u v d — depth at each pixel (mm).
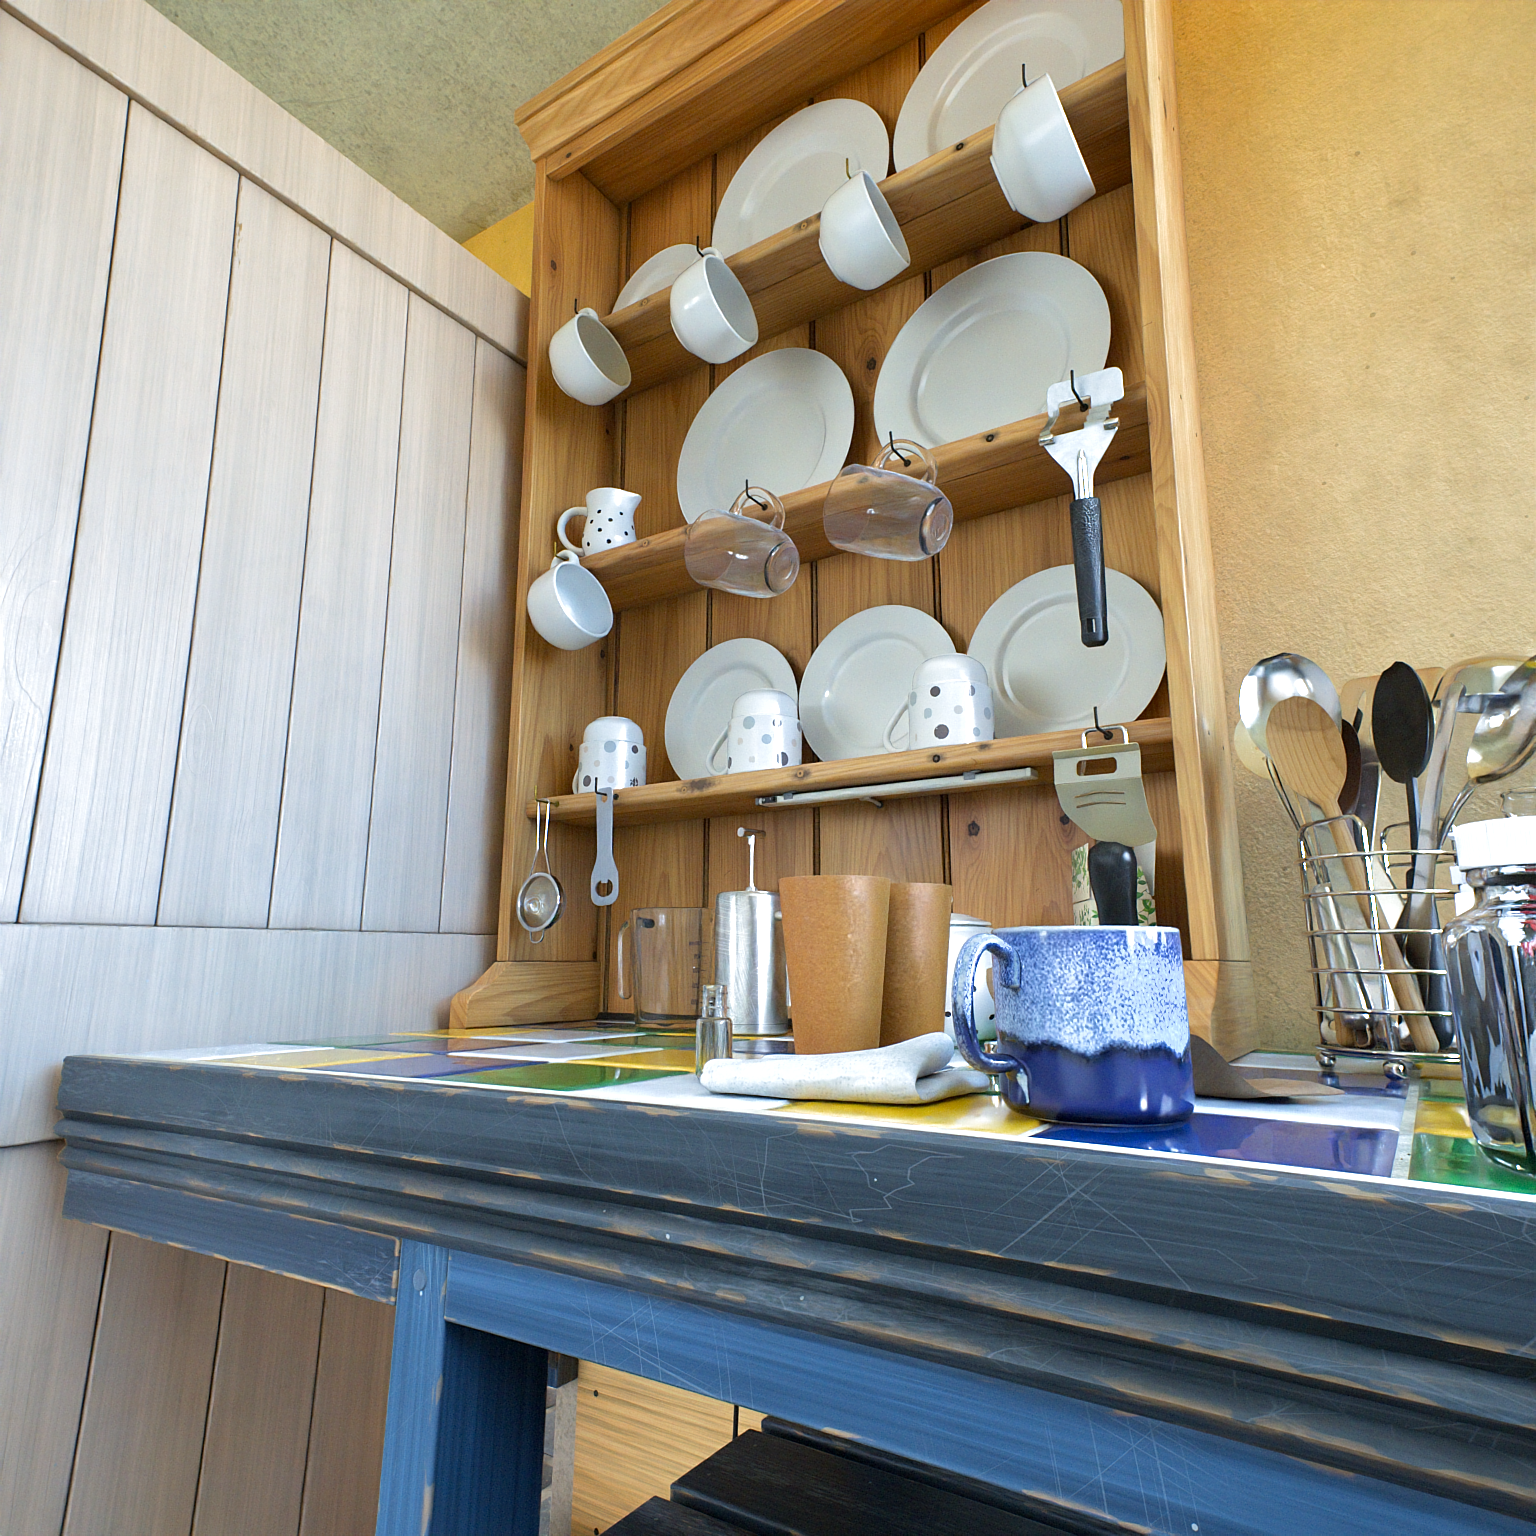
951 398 1152
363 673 1153
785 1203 443
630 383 1442
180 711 979
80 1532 852
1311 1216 334
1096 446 874
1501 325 883
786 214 1347
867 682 1152
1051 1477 379
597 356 1341
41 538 898
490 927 1269
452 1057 781
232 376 1064
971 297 1150
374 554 1185
